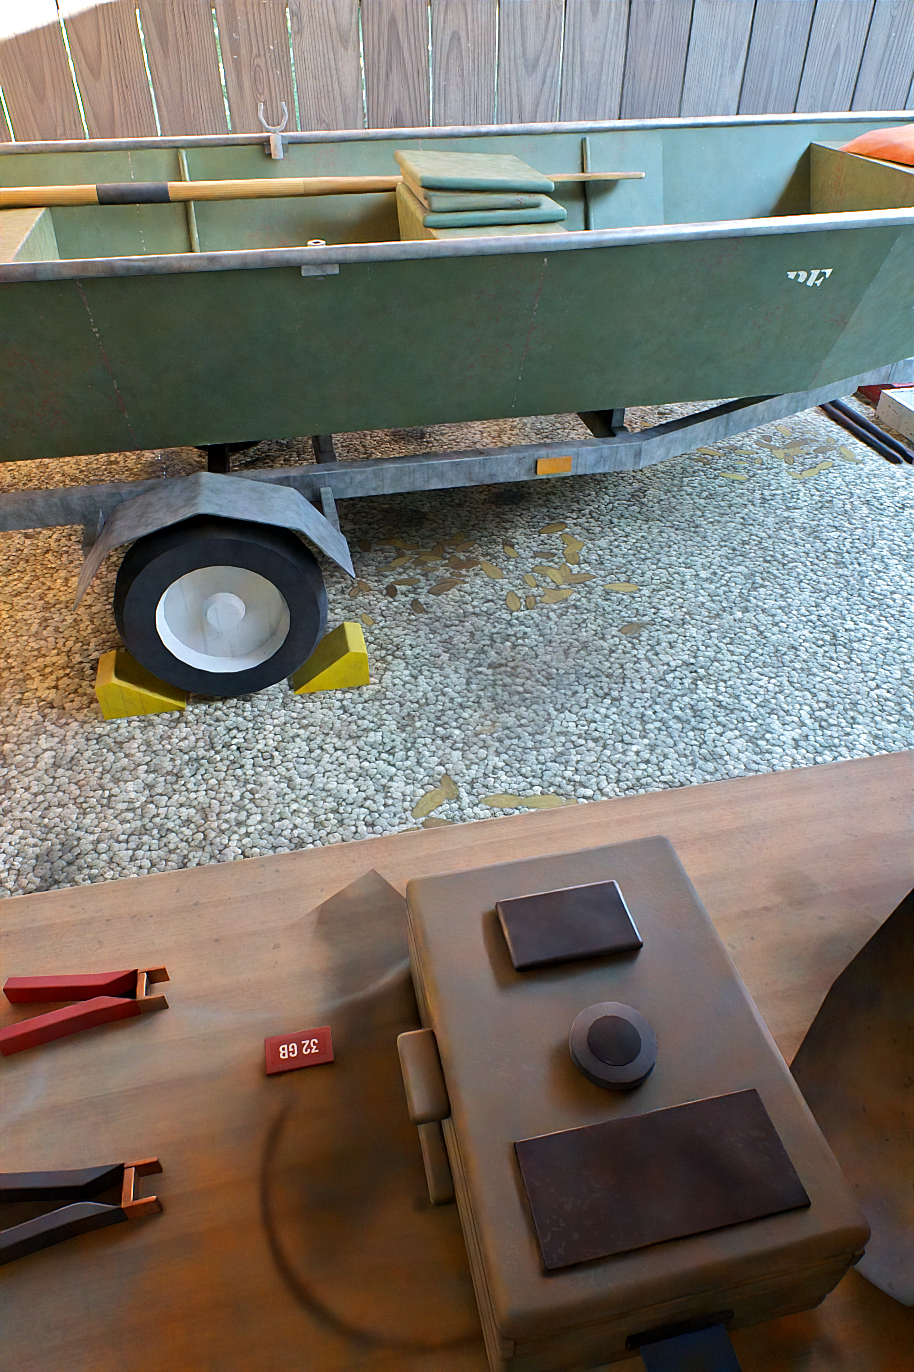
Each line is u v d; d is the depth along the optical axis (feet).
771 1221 0.756
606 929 0.968
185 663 6.226
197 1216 0.927
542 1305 0.710
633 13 8.253
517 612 6.967
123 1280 0.882
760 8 8.445
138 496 5.523
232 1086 1.034
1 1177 0.924
